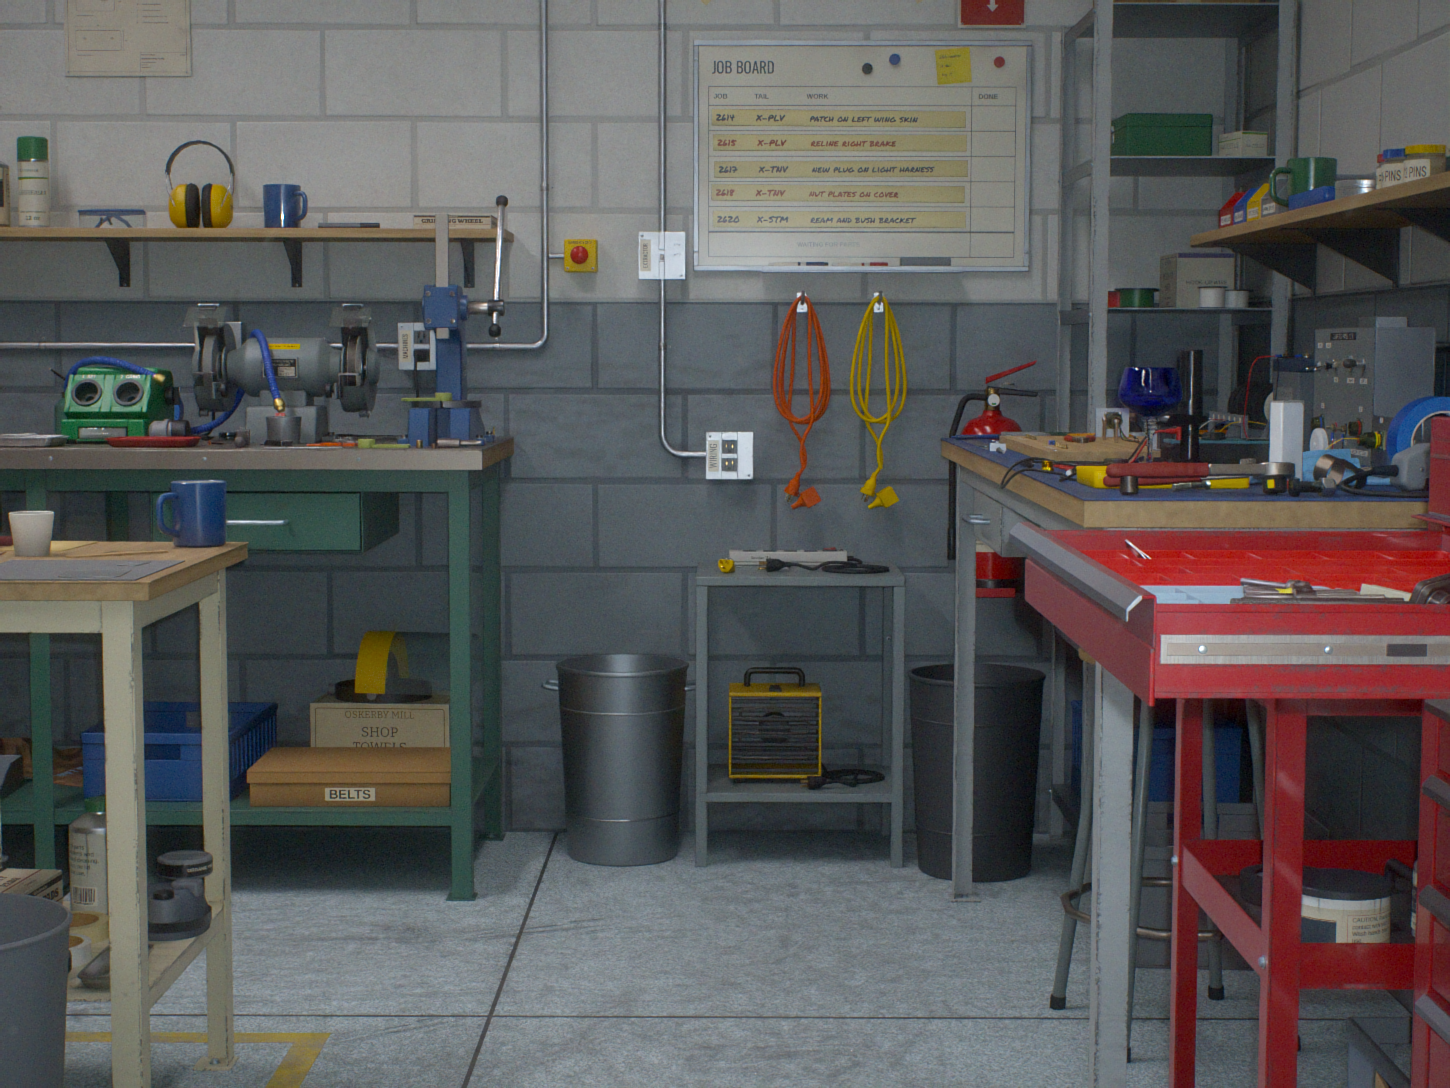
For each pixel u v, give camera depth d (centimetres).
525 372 495.3
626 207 492.0
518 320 494.3
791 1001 373.8
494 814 499.8
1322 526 262.2
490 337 494.6
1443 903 193.6
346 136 490.9
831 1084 331.6
